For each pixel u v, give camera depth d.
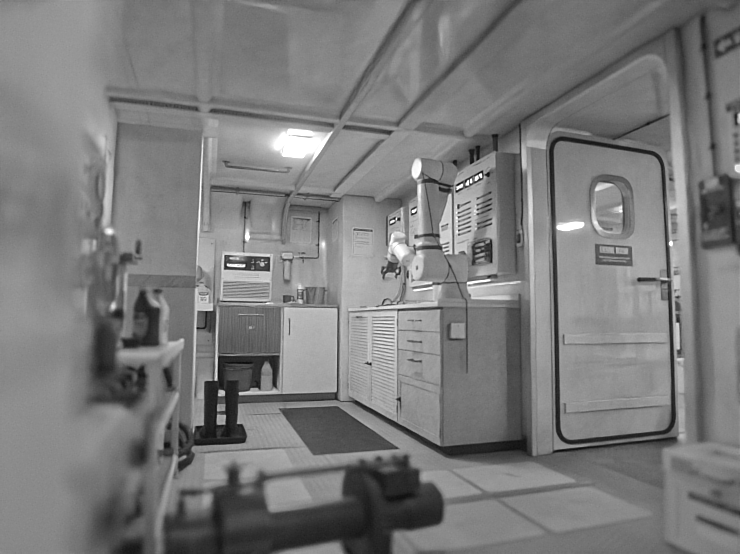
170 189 2.944
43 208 0.320
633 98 2.576
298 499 2.031
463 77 2.318
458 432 2.733
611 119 2.857
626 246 3.072
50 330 0.293
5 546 0.228
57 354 0.308
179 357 2.354
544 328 2.795
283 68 2.322
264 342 4.396
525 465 2.529
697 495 1.518
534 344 2.766
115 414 1.074
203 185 4.221
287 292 5.086
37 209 0.313
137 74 2.370
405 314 3.245
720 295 1.745
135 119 2.918
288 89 2.539
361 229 4.698
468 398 2.768
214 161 3.709
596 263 2.987
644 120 2.857
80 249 0.362
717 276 1.758
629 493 2.089
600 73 2.302
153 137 2.938
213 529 1.287
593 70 2.295
